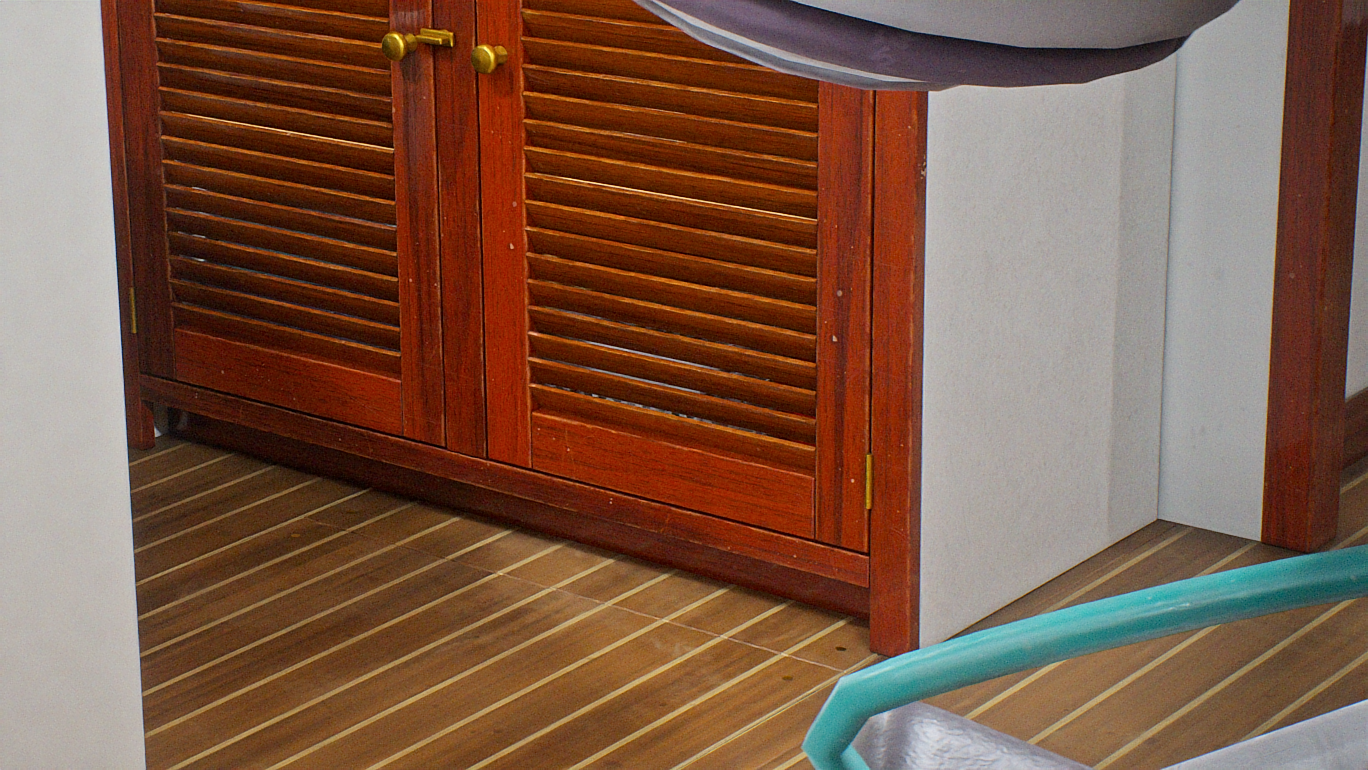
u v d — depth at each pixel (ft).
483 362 9.350
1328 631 8.671
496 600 9.072
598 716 8.226
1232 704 8.198
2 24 6.501
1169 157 9.224
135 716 7.037
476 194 9.197
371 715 8.278
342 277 9.693
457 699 8.365
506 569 9.319
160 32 10.004
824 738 0.702
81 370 6.768
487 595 9.114
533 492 9.333
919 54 0.478
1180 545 9.357
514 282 9.178
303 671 8.591
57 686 6.950
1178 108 9.199
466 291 9.321
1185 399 9.419
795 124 8.388
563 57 8.869
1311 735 0.698
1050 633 0.674
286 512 9.883
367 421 9.750
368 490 10.080
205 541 9.643
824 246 8.373
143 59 10.055
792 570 8.975
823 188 8.329
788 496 8.667
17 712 6.933
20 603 6.865
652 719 8.196
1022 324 8.706
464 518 9.775
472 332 9.345
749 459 8.762
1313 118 8.899
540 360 9.186
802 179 8.405
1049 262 8.766
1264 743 0.705
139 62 10.072
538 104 8.963
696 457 8.861
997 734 0.731
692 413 8.884
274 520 9.813
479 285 9.279
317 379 9.860
